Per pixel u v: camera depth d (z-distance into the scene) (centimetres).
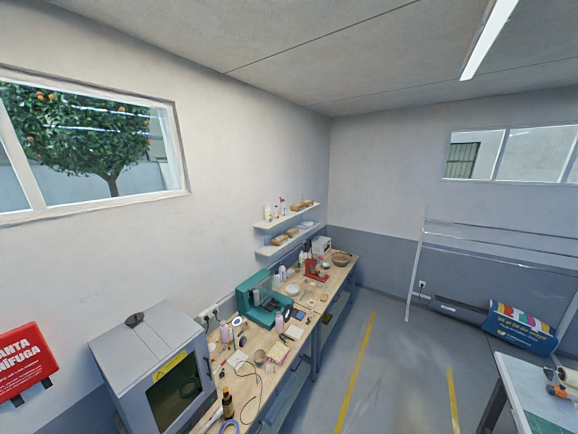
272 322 172.3
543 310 236.3
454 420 181.1
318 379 215.2
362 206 322.9
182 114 125.9
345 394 201.5
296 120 233.8
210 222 155.2
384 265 328.8
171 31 96.6
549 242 218.8
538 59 132.4
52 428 97.8
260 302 191.1
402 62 132.2
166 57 114.1
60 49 82.4
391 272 325.4
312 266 248.7
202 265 155.0
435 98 217.9
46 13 78.4
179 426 103.4
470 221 251.5
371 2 80.2
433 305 284.2
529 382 133.4
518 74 156.6
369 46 112.2
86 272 99.2
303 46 111.0
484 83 174.8
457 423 179.1
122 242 109.6
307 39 104.5
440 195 261.4
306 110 249.0
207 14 85.5
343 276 248.9
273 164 210.0
